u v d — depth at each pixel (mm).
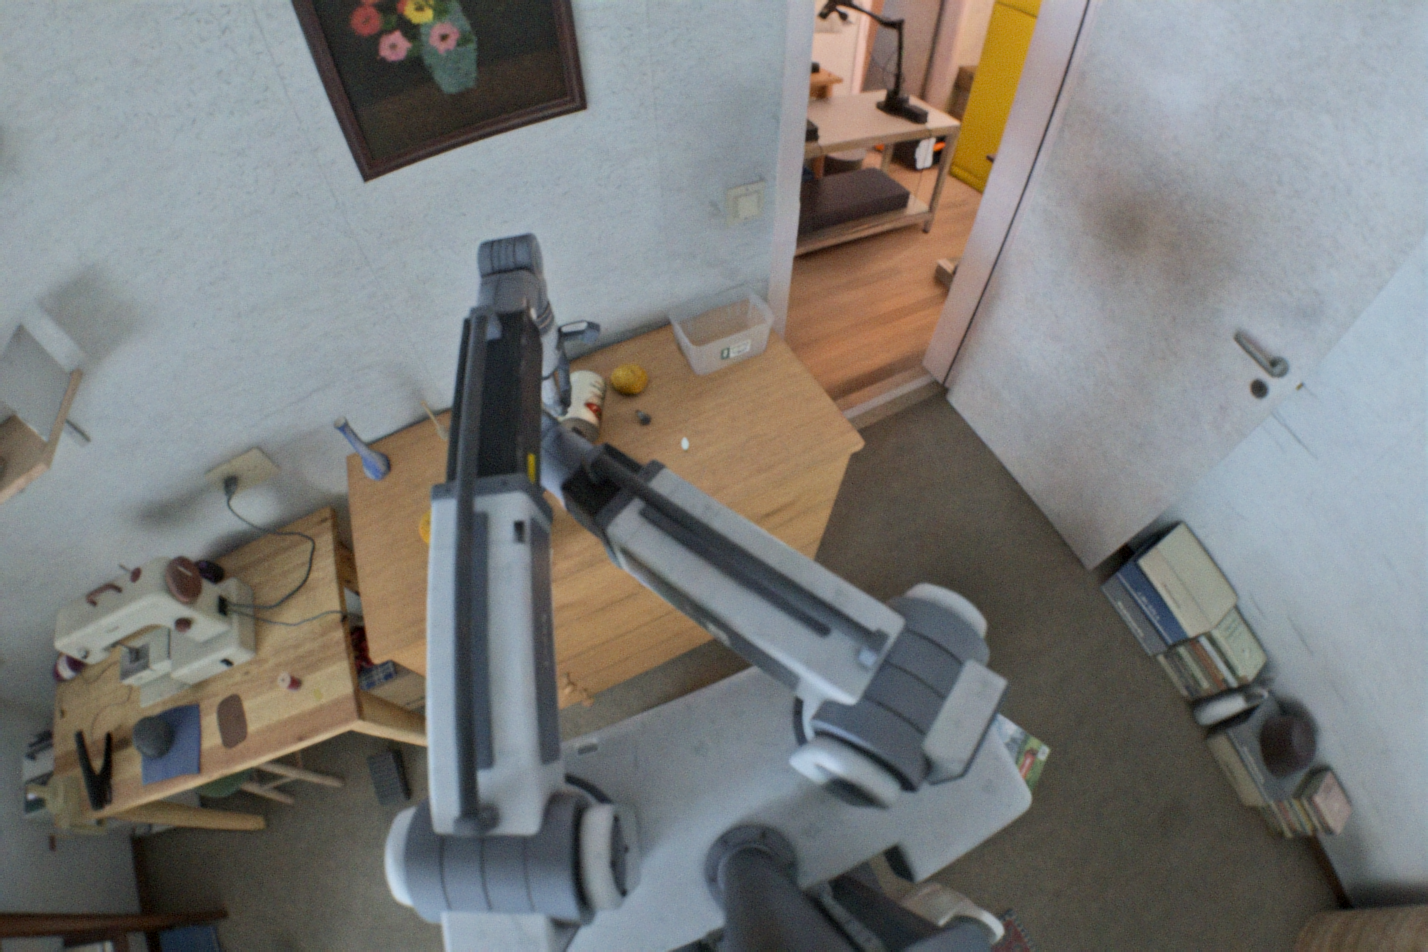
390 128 634
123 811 768
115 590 648
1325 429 922
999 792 467
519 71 663
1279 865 1037
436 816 322
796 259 2694
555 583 866
